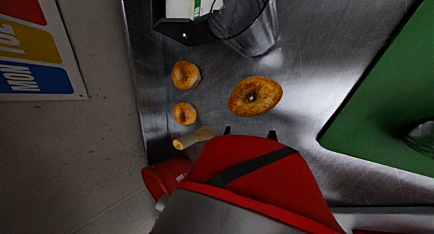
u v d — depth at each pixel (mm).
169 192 295
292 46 159
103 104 286
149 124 379
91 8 221
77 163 286
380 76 117
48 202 269
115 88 294
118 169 374
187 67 260
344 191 167
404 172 130
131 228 517
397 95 114
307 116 170
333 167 168
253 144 70
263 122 212
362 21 120
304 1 141
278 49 170
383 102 120
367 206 157
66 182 282
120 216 446
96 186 339
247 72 206
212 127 297
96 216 371
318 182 184
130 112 343
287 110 184
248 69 203
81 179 304
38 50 191
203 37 213
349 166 157
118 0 238
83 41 227
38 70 197
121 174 389
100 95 276
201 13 158
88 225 361
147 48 298
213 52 236
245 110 195
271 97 164
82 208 330
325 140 157
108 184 366
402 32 104
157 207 62
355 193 160
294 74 166
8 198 222
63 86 224
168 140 472
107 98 288
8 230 235
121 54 280
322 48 143
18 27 172
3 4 159
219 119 275
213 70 248
